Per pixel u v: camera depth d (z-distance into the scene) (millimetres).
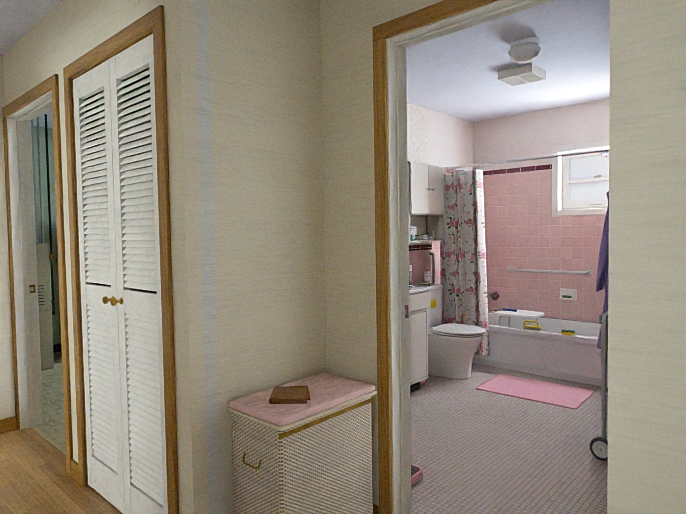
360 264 2163
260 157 2029
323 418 1834
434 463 2721
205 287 1852
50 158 5432
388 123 2030
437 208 4599
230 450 1945
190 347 1811
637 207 825
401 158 2077
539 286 5065
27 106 2944
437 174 4590
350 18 2144
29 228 3319
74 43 2411
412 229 4406
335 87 2219
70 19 2432
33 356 3347
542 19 2823
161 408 1971
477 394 3852
